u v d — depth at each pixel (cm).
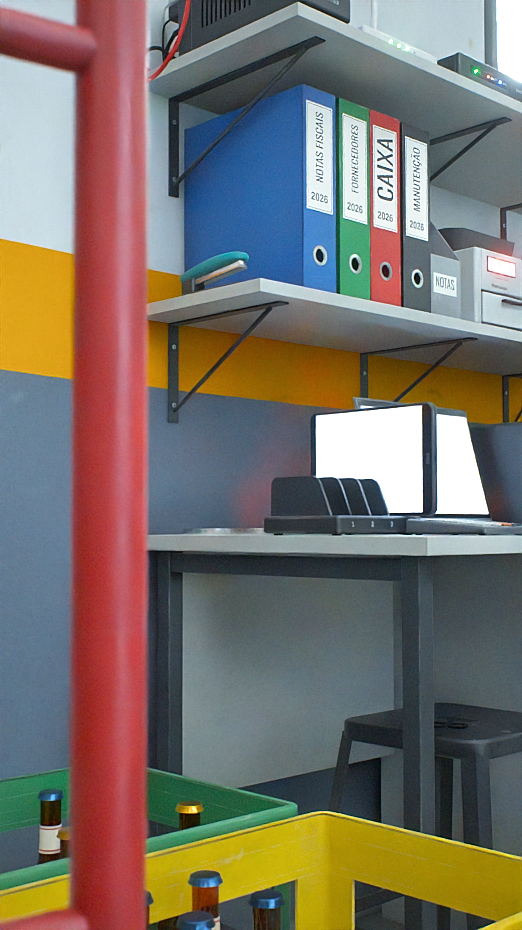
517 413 268.1
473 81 195.2
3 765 170.7
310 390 219.7
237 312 184.3
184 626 188.1
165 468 194.3
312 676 208.5
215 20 181.5
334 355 224.8
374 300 188.3
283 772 202.5
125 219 37.6
